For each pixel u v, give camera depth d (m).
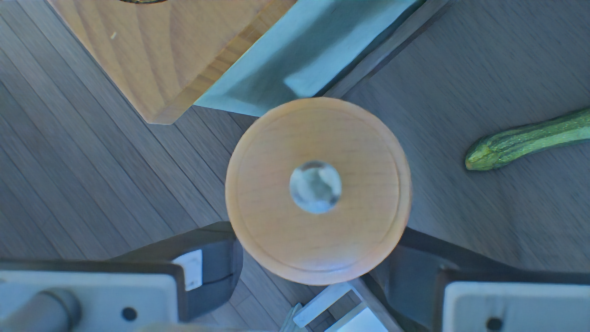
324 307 1.101
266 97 0.511
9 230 1.472
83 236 1.408
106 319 0.070
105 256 1.395
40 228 1.444
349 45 0.595
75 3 0.337
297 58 0.467
